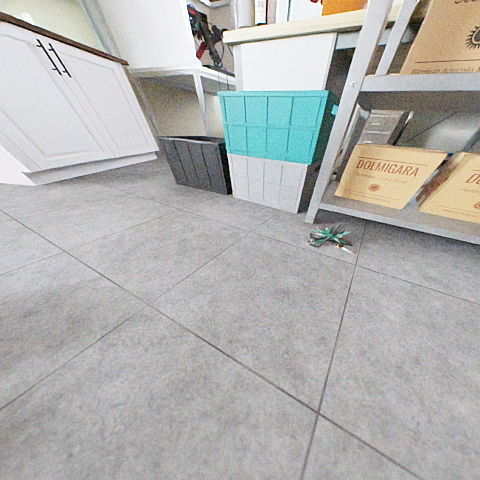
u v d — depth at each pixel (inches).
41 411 9.14
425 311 15.70
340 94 37.08
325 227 28.08
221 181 35.49
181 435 8.72
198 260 19.73
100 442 8.39
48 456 7.97
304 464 8.18
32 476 7.51
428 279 19.24
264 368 11.32
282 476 7.87
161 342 12.29
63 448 8.18
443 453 8.71
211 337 12.76
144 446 8.36
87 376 10.47
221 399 9.94
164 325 13.31
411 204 26.86
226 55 88.01
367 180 24.41
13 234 21.86
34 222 24.46
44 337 12.13
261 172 29.23
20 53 30.52
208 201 34.47
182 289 16.23
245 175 31.40
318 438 8.89
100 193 34.79
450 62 15.42
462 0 13.26
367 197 26.02
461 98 15.31
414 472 8.17
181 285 16.62
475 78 12.27
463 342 13.51
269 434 8.92
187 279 17.28
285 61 28.93
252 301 15.56
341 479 7.89
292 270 19.22
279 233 25.70
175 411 9.42
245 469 7.97
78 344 11.89
